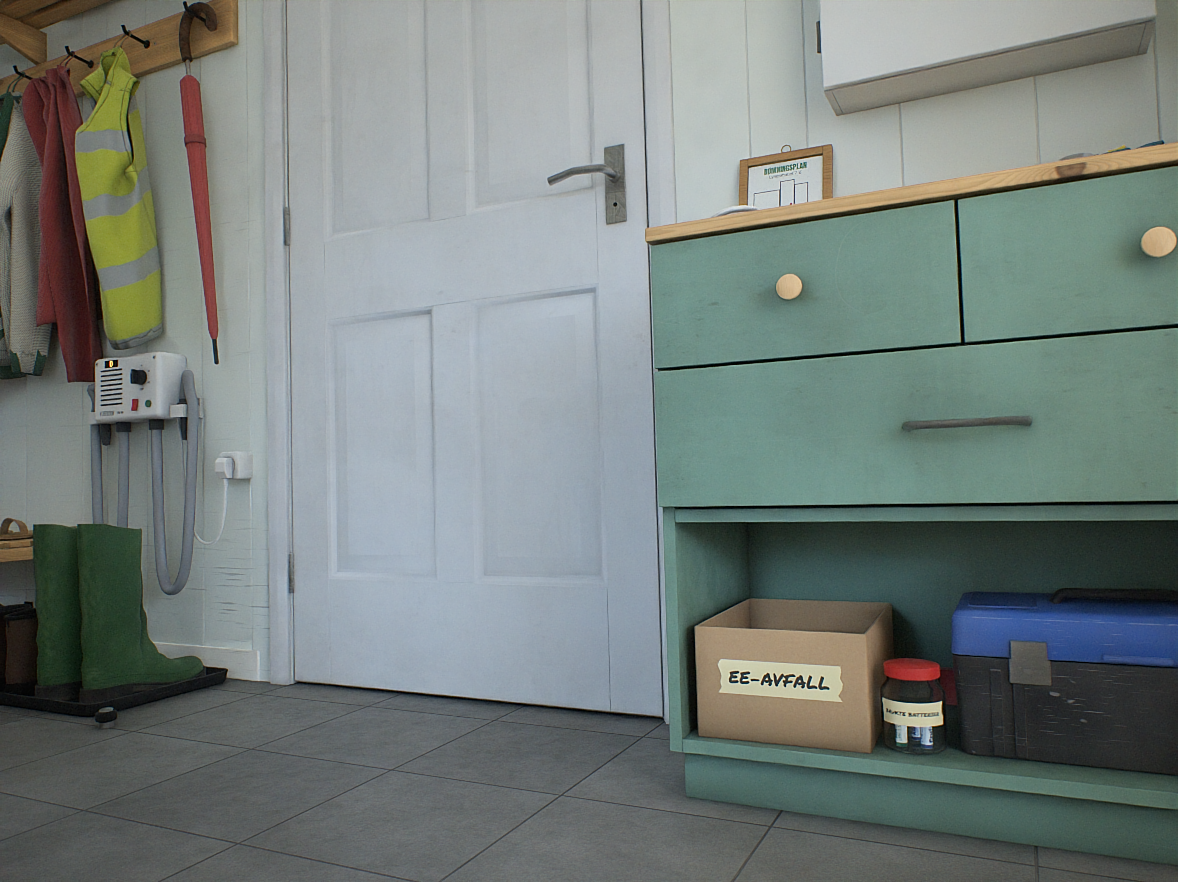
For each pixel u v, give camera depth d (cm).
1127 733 102.5
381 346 192.7
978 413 103.4
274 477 202.6
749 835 109.0
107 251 207.2
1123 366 97.1
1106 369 97.8
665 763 137.3
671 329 120.6
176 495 218.7
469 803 122.6
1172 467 94.8
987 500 102.7
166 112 224.7
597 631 167.3
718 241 118.1
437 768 138.0
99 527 181.0
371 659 190.7
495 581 177.8
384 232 192.8
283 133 206.1
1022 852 102.0
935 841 105.7
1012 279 102.2
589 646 167.9
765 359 115.0
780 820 113.4
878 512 109.9
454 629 181.6
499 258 179.5
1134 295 96.9
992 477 102.5
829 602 142.1
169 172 223.5
